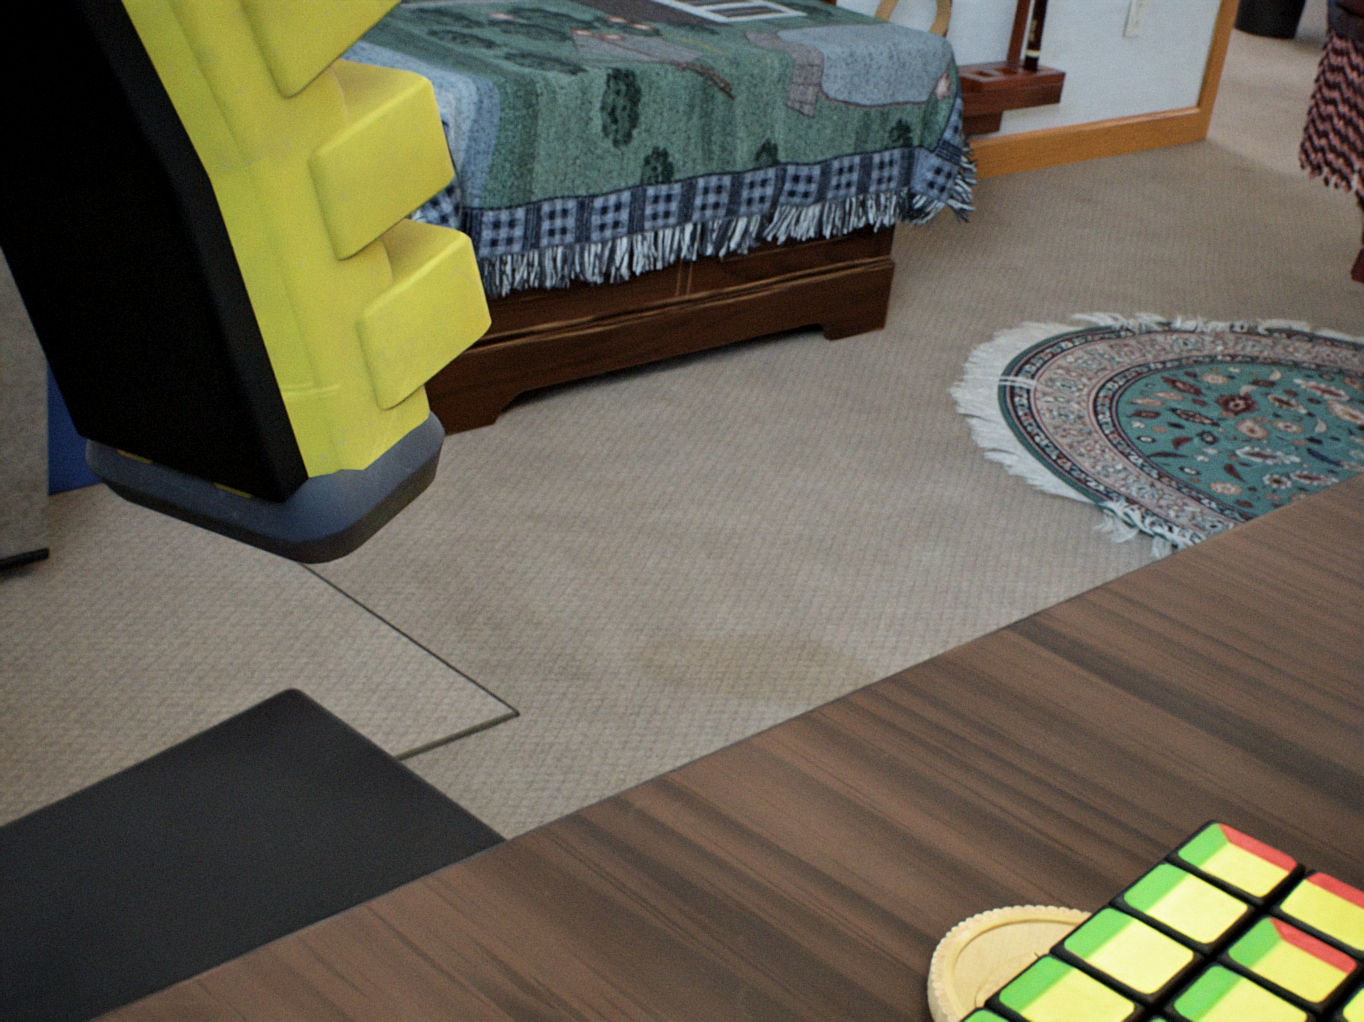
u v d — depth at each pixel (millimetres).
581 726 2019
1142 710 384
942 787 350
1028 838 339
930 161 3113
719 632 2237
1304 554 462
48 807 578
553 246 2603
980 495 2680
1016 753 364
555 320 2718
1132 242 3907
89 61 100
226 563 2229
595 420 2752
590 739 1999
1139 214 4106
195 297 110
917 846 332
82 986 514
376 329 118
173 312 112
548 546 2380
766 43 2852
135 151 104
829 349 3131
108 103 102
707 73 2684
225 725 614
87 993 512
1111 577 2496
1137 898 215
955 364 3140
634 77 2593
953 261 3643
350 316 117
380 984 284
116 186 108
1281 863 225
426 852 565
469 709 2011
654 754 1988
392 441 123
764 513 2542
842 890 318
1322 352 3396
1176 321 3436
